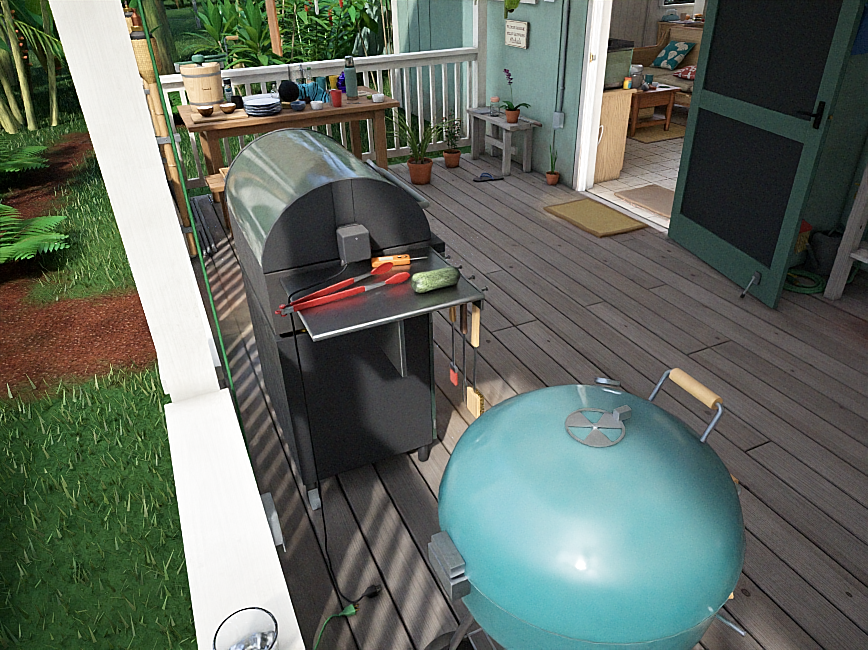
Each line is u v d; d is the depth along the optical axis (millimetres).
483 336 3180
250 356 3085
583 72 4631
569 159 5060
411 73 7504
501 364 2960
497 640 1129
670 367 2902
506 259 3969
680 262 3855
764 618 1808
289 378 1964
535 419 1170
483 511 1069
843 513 2131
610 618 964
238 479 1025
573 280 3690
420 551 2059
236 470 1043
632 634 970
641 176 5320
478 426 1242
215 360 1333
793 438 2461
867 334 3091
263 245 1724
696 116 3711
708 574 990
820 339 3065
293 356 1934
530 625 1013
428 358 2166
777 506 2166
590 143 4890
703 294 3494
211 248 4260
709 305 3386
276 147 2094
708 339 3095
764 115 3176
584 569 968
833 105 2781
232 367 3005
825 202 3616
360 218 1799
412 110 7737
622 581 958
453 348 2003
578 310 3382
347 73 4615
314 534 2124
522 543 1009
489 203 4859
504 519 1040
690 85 6740
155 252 1066
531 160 5572
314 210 1730
